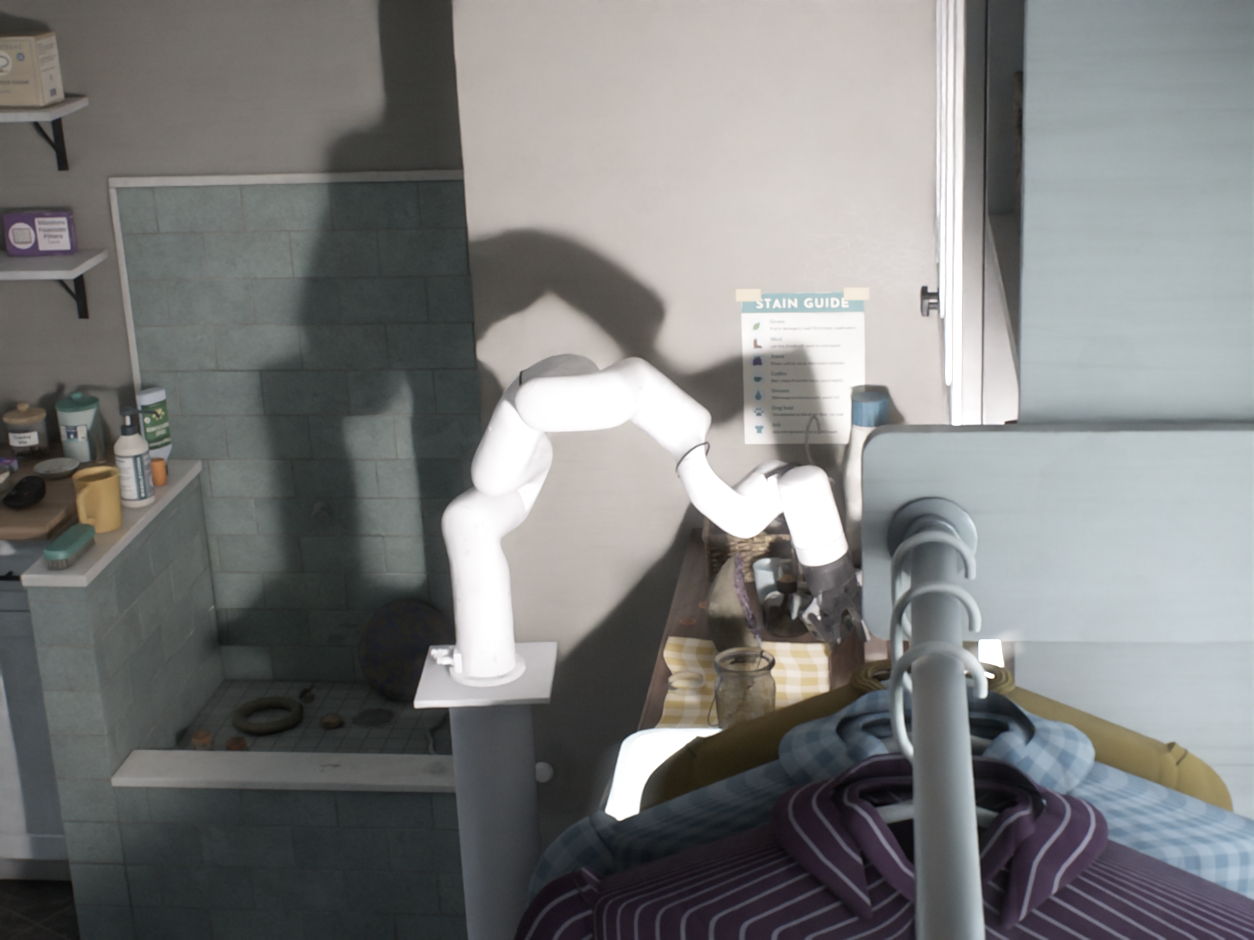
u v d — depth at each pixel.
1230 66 1.311
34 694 4.289
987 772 1.251
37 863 4.517
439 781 4.023
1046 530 1.410
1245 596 1.408
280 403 4.542
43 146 4.421
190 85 4.335
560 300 3.557
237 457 4.599
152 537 4.337
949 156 2.561
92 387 4.597
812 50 3.360
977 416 2.002
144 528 4.292
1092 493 1.397
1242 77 1.313
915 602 1.292
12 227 4.424
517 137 3.470
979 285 1.958
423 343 4.452
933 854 0.982
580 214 3.501
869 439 1.406
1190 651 1.448
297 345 4.491
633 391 2.929
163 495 4.388
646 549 3.694
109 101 4.369
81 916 4.236
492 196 3.510
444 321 4.430
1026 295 1.378
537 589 3.747
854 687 1.397
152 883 4.187
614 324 3.559
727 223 3.474
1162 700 1.463
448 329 4.434
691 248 3.497
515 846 3.343
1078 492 1.398
